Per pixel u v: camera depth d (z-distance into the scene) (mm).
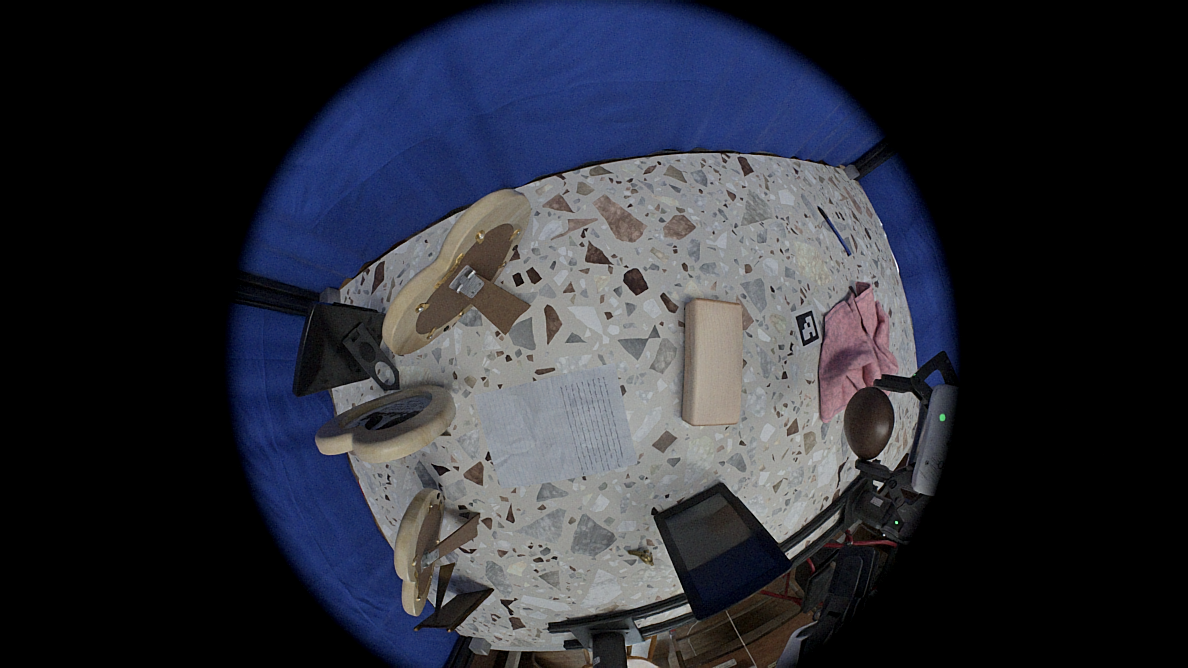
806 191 336
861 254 332
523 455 316
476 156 244
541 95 181
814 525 292
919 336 305
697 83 186
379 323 298
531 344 322
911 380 94
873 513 223
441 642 241
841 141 248
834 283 328
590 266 326
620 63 153
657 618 303
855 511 277
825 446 316
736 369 281
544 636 299
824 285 328
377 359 279
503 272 325
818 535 308
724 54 125
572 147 286
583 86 183
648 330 323
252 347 143
